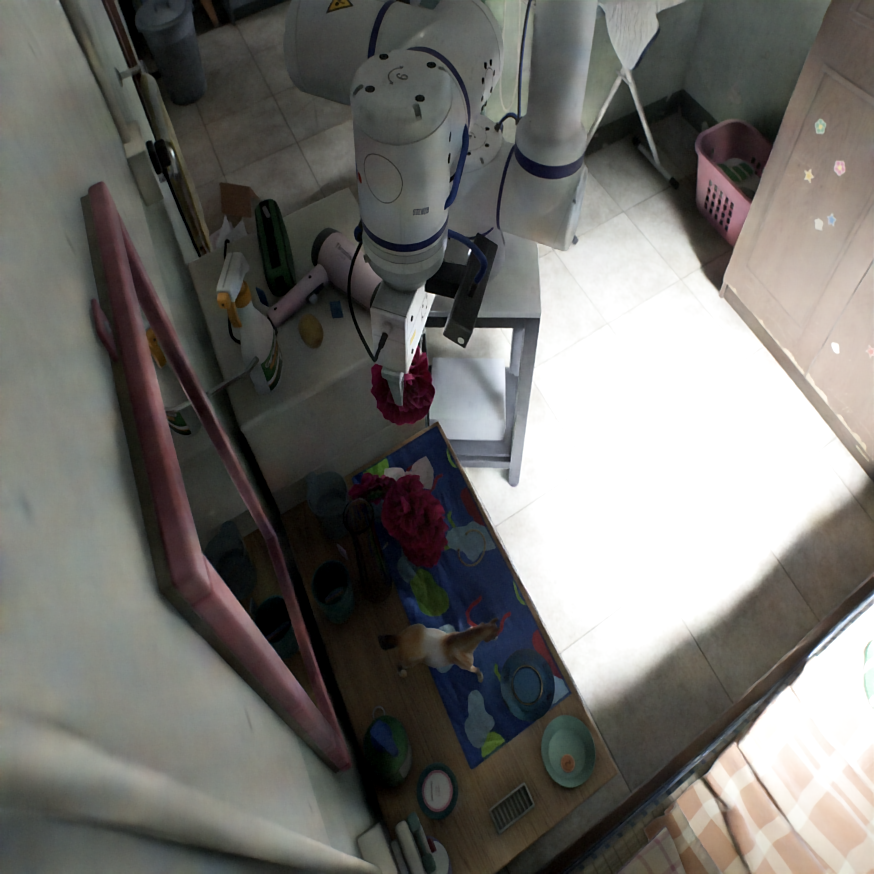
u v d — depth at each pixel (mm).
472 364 2041
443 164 584
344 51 647
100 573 252
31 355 258
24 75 441
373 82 546
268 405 1071
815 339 2068
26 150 367
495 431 1980
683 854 1214
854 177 1735
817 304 2011
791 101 1837
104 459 314
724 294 2456
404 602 1153
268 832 296
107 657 227
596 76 2608
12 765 126
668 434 2184
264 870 319
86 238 454
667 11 2573
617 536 2012
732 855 1220
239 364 1115
